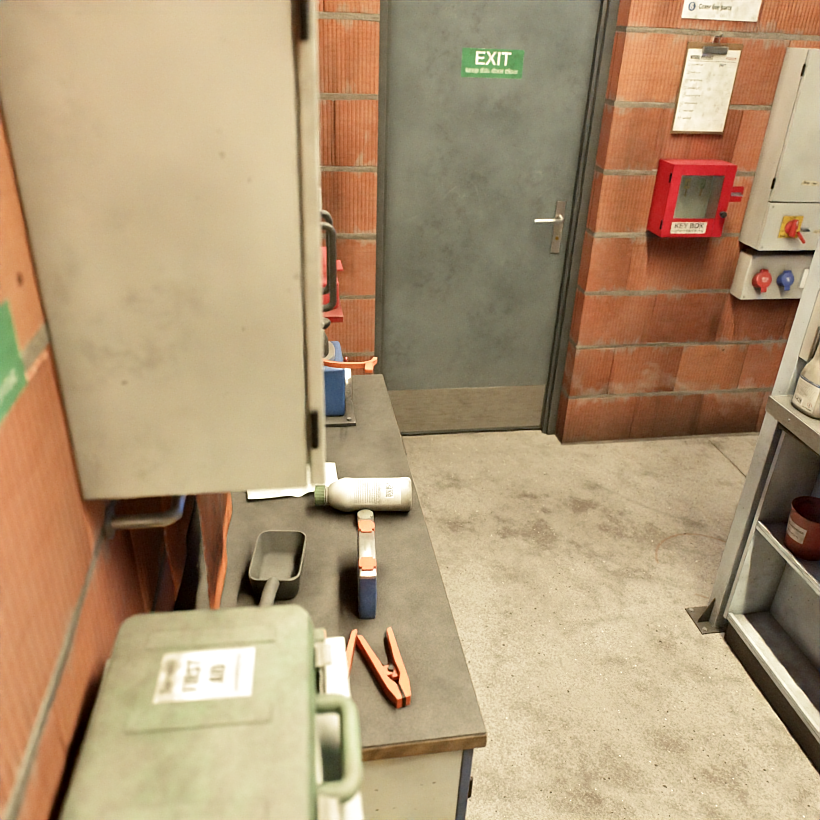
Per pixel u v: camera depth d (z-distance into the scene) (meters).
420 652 1.121
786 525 2.177
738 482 3.241
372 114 2.632
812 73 2.673
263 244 0.623
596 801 1.878
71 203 0.583
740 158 2.940
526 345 3.348
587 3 2.714
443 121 2.827
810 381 1.887
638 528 2.912
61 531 0.643
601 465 3.319
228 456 0.714
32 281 0.601
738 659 2.324
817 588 1.932
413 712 1.023
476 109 2.826
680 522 2.959
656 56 2.700
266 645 0.681
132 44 0.539
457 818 1.104
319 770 0.665
